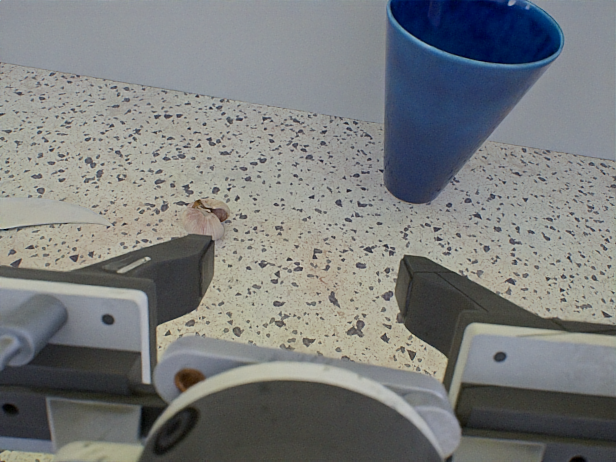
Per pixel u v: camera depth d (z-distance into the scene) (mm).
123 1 626
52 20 663
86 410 90
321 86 687
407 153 532
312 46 639
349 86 680
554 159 707
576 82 628
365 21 602
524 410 94
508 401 96
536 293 542
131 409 92
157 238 541
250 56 664
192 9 622
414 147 516
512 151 710
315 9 599
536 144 715
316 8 598
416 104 466
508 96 437
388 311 507
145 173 607
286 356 82
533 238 598
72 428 86
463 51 551
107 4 633
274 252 544
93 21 655
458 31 540
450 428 77
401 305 162
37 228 534
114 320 97
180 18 634
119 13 641
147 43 671
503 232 599
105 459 77
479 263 563
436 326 148
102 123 662
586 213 637
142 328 98
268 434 59
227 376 72
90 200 568
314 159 656
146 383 98
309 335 480
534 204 639
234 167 630
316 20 610
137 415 90
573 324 104
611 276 569
